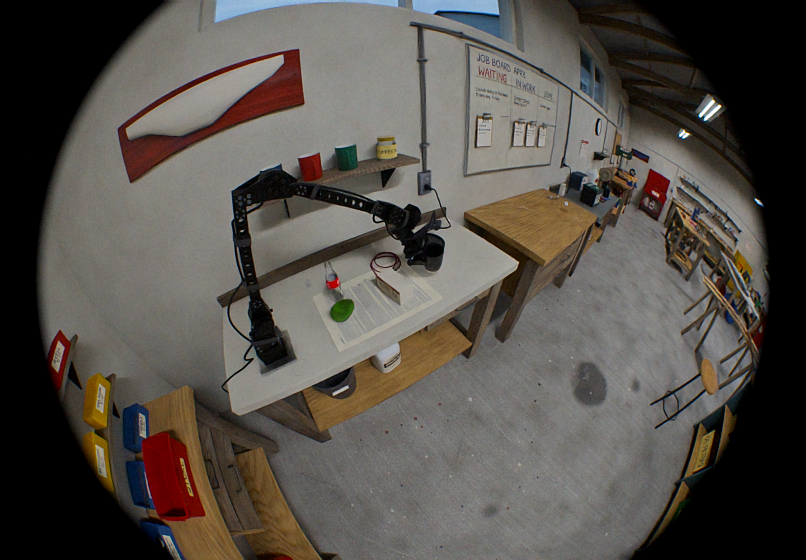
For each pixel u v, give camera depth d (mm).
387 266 1011
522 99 1089
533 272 1171
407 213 748
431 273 966
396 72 703
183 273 668
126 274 456
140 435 274
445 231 1212
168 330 705
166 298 647
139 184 373
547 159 1631
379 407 1341
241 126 542
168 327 700
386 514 790
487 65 828
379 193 1041
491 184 1435
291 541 471
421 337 1495
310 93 607
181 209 552
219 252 744
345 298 879
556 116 1363
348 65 598
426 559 527
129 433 255
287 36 400
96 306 337
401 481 960
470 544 581
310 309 842
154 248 529
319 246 1023
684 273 1993
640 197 4134
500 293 2044
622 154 2607
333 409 1131
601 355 1402
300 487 880
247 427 1140
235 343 712
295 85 546
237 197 373
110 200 288
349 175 749
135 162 312
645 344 1339
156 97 244
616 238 2785
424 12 554
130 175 318
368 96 727
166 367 754
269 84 492
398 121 864
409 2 490
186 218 583
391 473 1002
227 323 784
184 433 409
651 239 2835
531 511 672
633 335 1455
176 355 781
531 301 1941
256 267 887
